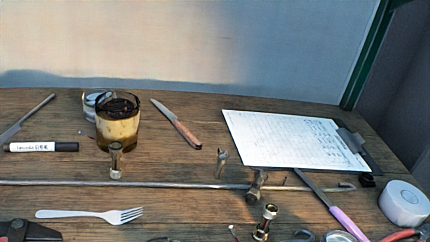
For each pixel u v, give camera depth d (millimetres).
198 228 530
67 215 515
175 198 571
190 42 906
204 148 680
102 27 856
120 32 870
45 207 529
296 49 935
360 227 567
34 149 615
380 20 703
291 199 599
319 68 982
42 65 913
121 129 602
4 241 446
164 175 610
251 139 716
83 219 519
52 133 670
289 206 585
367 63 784
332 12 856
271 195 601
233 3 835
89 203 544
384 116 1088
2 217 506
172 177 608
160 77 975
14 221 467
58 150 623
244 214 560
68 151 631
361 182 655
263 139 721
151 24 862
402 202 569
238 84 1009
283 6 844
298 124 788
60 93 790
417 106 934
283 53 943
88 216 525
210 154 668
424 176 844
